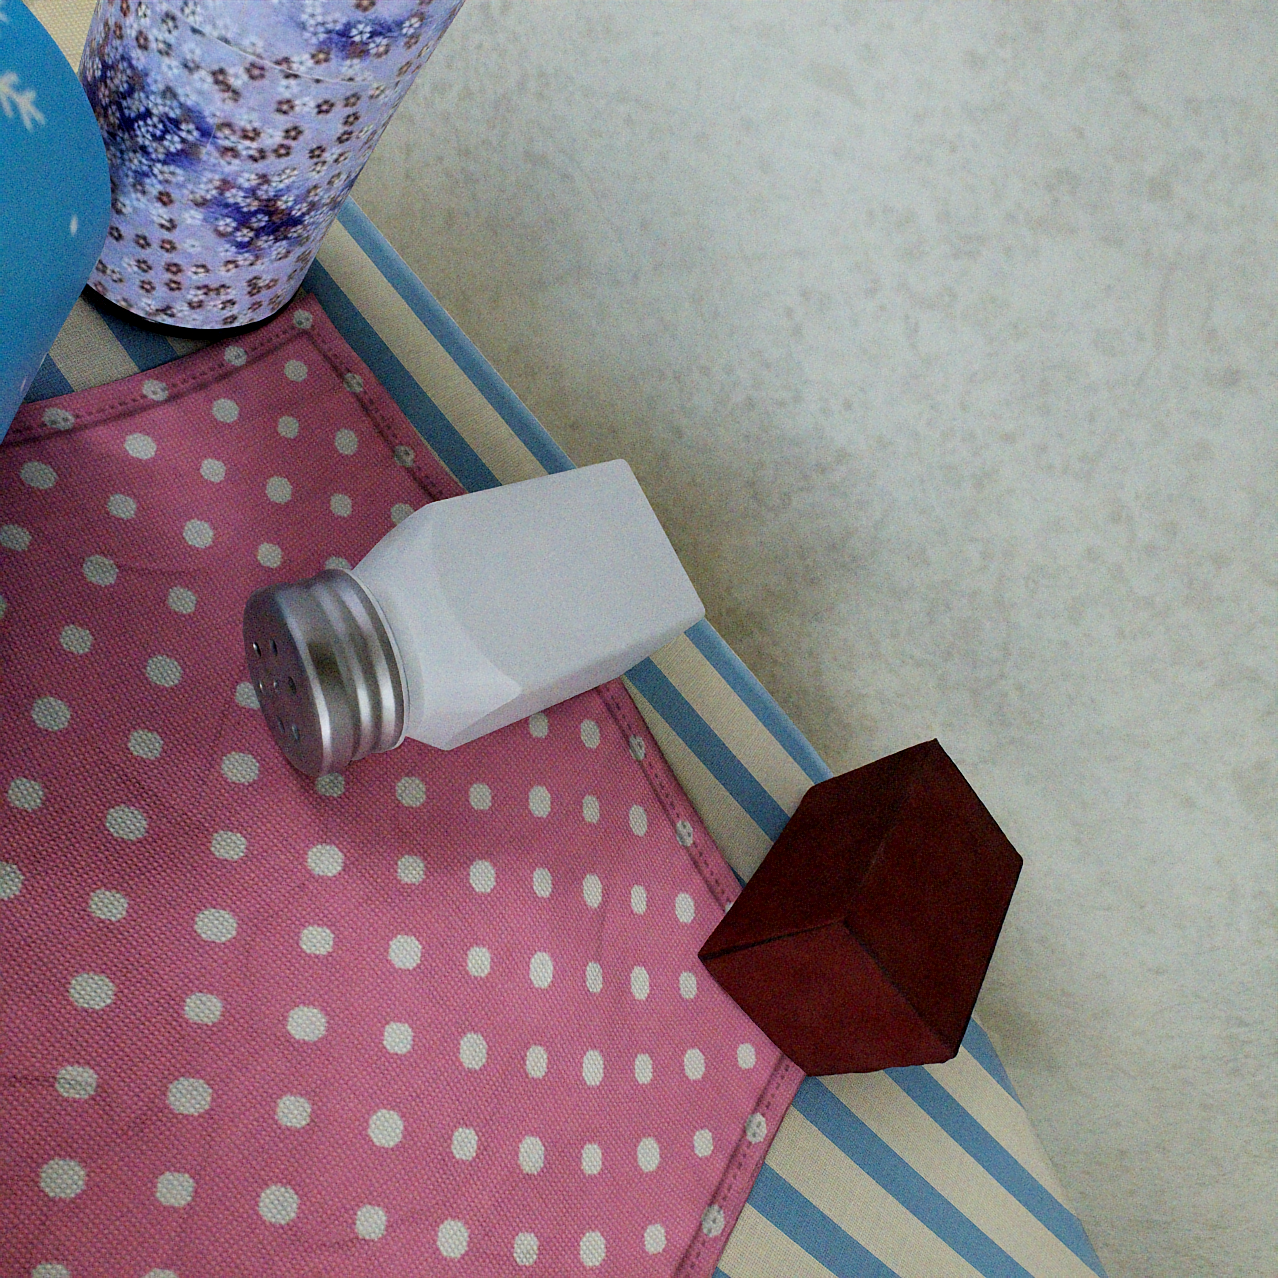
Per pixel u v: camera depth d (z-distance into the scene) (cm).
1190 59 21.2
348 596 17.1
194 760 17.1
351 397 23.9
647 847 23.4
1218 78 21.1
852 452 31.7
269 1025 15.6
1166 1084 39.2
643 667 26.6
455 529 18.7
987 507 30.3
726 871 24.6
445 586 18.0
